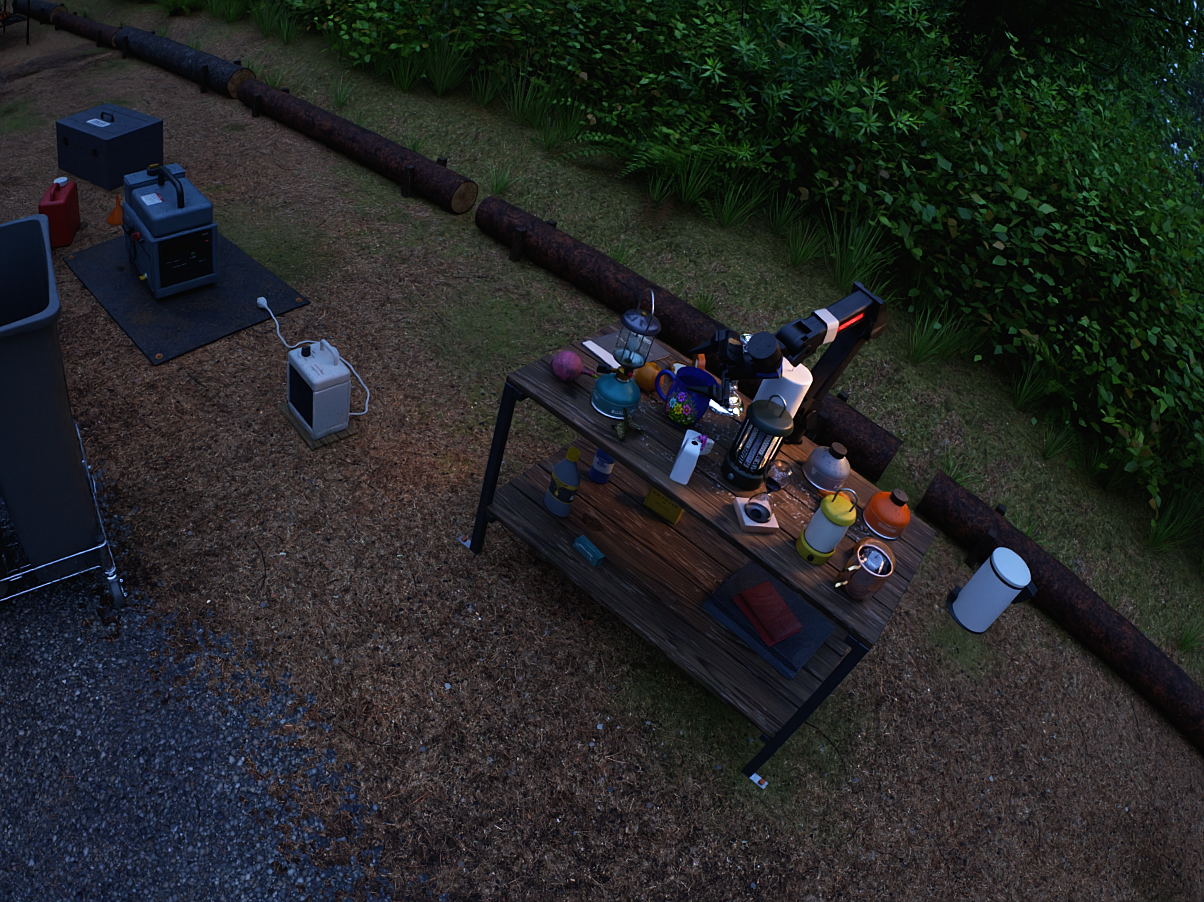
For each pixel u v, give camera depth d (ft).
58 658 5.291
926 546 5.465
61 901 4.004
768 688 5.942
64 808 4.486
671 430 5.710
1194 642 8.031
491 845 5.215
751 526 5.071
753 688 5.913
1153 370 9.334
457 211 11.987
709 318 10.112
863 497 5.698
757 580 6.536
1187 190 9.485
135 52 16.249
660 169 12.880
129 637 5.627
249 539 6.620
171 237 8.210
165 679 5.471
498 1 13.776
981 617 7.675
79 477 4.924
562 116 13.544
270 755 5.291
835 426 9.265
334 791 5.228
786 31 12.755
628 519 6.946
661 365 6.313
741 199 12.780
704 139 12.067
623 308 10.554
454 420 8.375
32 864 4.101
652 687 6.509
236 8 17.930
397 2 14.124
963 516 8.615
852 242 12.202
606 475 7.110
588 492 7.078
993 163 10.158
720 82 12.088
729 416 6.005
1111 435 10.603
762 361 4.799
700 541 6.954
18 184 10.513
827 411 9.312
